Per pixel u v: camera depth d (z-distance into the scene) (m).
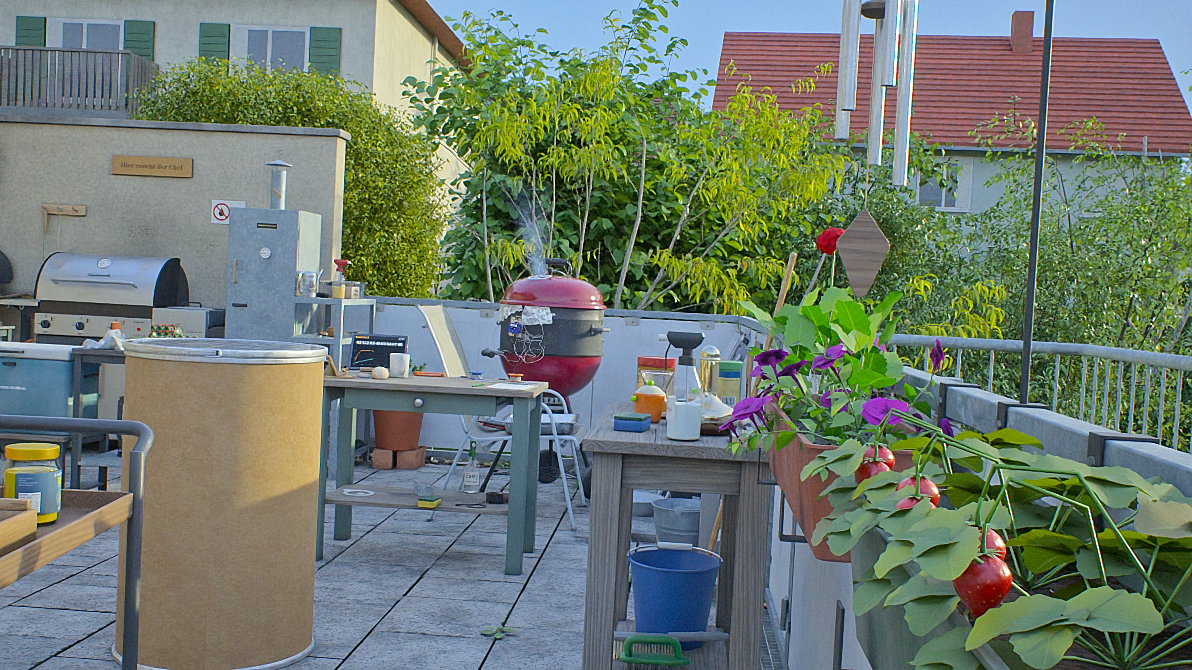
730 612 3.140
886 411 1.385
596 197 11.654
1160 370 14.776
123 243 7.502
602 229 11.747
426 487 6.462
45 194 7.528
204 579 3.235
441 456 7.401
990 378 4.230
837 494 1.027
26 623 3.655
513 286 6.300
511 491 4.580
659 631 2.916
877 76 1.295
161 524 3.236
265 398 3.275
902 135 1.262
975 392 1.458
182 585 3.232
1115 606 0.559
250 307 6.922
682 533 4.731
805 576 3.042
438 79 12.994
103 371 6.897
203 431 3.216
